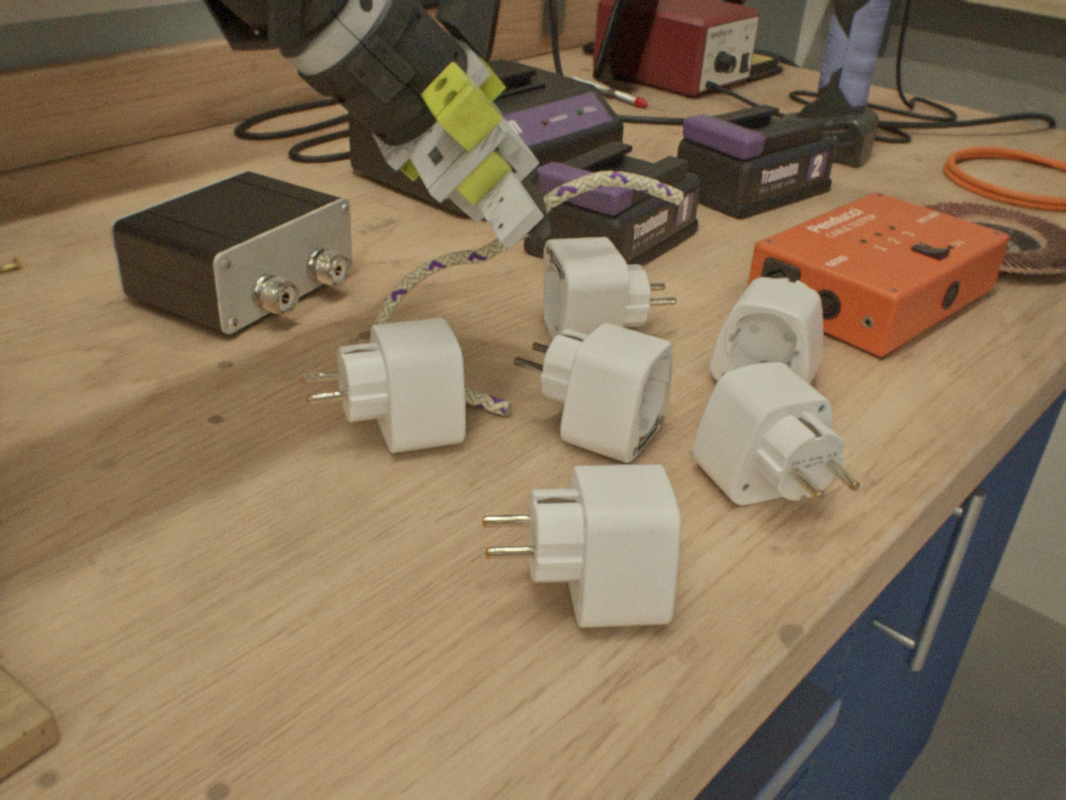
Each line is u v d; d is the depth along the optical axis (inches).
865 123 34.32
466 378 21.77
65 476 18.13
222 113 34.94
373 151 30.54
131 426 19.56
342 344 22.71
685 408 21.24
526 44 44.98
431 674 14.71
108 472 18.30
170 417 19.89
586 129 31.93
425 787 13.10
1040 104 56.91
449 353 18.61
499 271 26.40
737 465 17.91
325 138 34.10
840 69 34.03
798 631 15.91
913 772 56.99
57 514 17.25
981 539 40.38
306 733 13.71
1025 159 36.72
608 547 14.79
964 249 25.11
